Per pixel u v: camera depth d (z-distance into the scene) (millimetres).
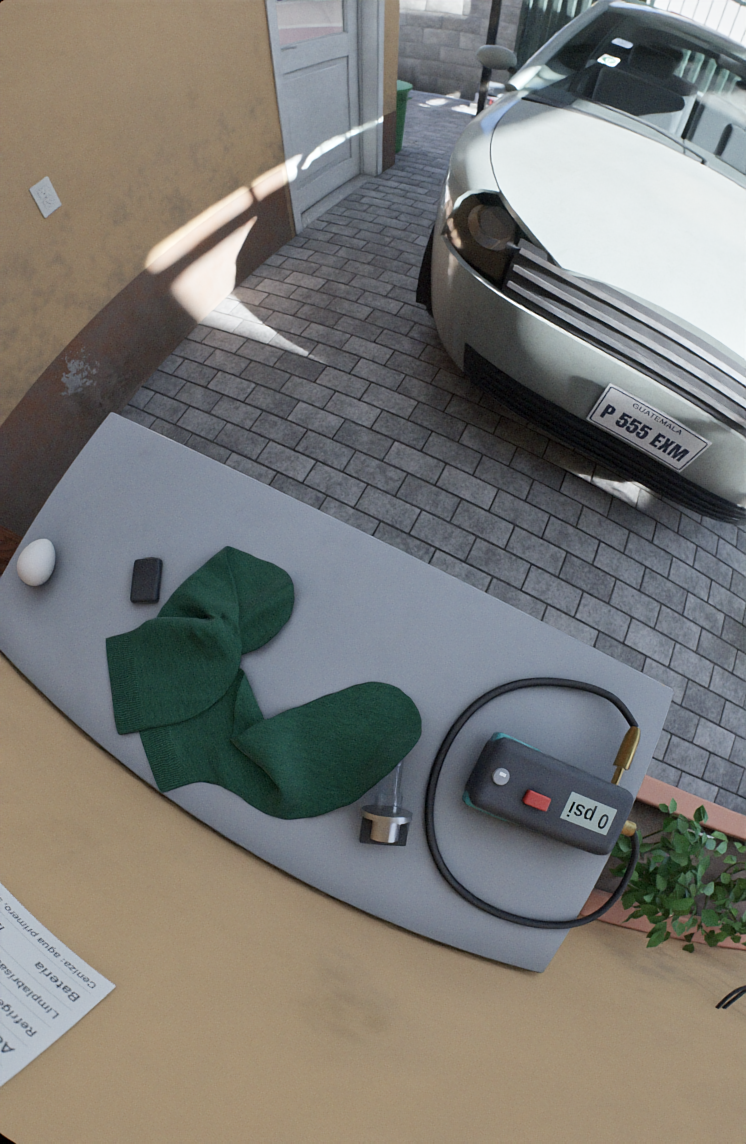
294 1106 96
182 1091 82
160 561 413
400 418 1537
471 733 375
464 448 1502
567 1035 203
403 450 1495
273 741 352
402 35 2423
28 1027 70
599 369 895
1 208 655
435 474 1468
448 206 913
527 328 929
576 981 306
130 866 227
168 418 1540
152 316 1441
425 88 2989
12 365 993
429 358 1632
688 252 707
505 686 381
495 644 400
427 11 2082
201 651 383
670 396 842
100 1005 105
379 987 222
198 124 1008
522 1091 133
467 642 400
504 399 1196
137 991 127
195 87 871
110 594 409
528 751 331
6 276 805
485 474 1471
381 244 1893
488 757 335
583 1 1445
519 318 923
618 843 521
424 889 330
